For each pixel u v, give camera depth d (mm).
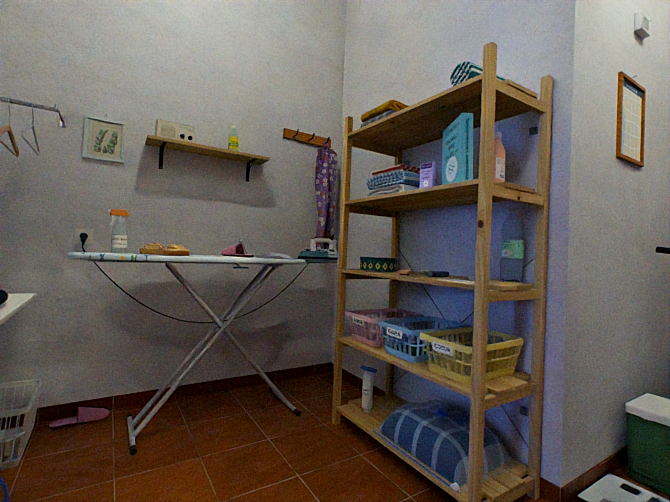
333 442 1778
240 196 2419
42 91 1853
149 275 2126
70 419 1864
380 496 1400
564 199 1425
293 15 2624
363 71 2637
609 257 1613
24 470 1462
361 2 2702
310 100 2705
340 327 1974
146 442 1705
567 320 1407
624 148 1682
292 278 2634
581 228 1466
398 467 1594
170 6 2178
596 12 1526
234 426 1893
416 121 1716
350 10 2827
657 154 1934
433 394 1938
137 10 2083
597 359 1554
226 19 2361
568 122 1426
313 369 2723
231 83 2382
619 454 1663
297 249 2654
